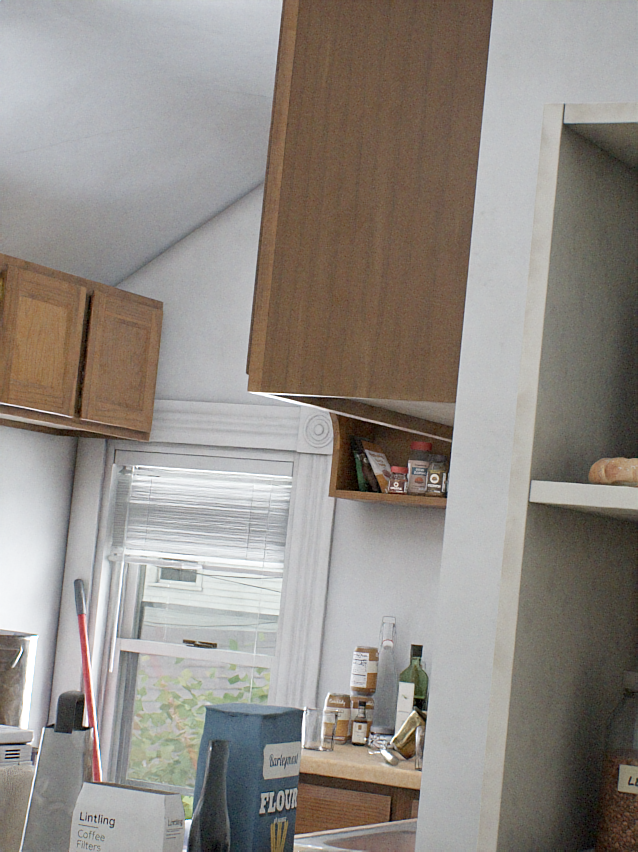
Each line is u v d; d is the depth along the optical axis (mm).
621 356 2032
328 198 2450
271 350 2463
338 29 2467
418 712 4981
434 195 2387
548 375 1868
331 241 2442
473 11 2389
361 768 4745
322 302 2439
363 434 5458
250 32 4481
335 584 5532
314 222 2455
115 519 5894
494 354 2240
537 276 1859
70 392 5322
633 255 2046
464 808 2202
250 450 5692
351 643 5492
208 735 2644
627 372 2049
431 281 2378
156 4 4329
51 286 5226
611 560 2037
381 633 5456
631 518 1984
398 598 5444
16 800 4357
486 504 2226
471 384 2249
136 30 4559
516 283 2238
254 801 2612
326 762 4786
